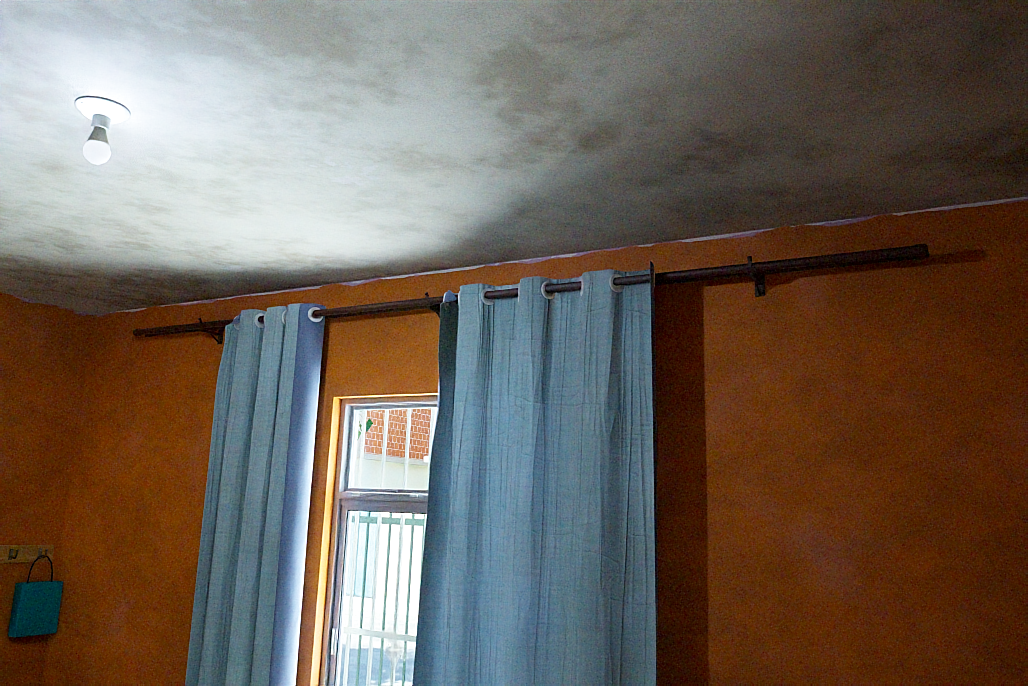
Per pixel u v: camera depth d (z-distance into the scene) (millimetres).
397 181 2448
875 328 2501
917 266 2477
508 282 3168
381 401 3420
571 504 2778
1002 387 2311
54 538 4146
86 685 3886
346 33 1690
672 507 2699
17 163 2424
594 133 2090
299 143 2216
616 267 2959
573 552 2724
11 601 3947
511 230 2834
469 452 2949
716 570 2594
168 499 3852
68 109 2071
